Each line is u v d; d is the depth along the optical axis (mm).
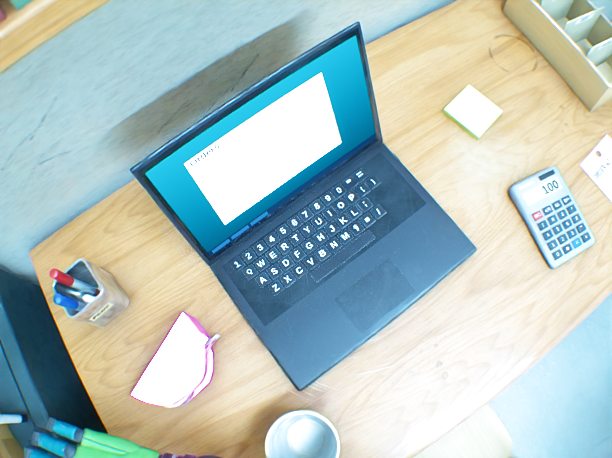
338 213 696
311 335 643
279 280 671
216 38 623
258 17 633
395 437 604
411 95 770
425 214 685
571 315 633
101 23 489
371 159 719
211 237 646
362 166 717
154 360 610
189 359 607
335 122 638
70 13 191
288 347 640
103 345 675
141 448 433
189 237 622
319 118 616
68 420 635
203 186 579
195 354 609
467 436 844
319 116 613
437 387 621
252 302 664
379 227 684
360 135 685
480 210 697
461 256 661
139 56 569
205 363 610
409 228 680
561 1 736
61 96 542
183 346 614
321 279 667
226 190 606
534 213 668
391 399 621
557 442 1209
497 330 638
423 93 769
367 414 617
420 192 696
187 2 538
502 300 651
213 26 600
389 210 691
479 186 709
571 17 787
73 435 404
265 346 647
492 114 737
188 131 515
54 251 730
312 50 537
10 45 183
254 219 672
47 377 655
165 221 731
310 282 666
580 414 1227
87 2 192
